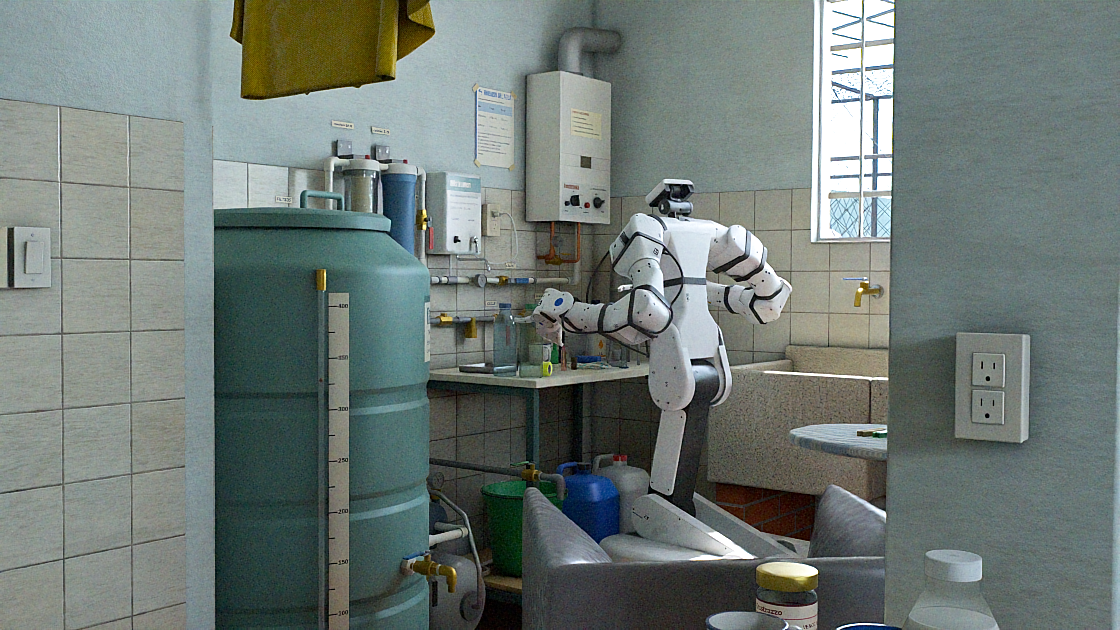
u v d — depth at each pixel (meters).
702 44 4.354
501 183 4.226
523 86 4.313
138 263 2.384
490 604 4.069
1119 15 1.164
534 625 1.914
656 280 3.132
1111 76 1.170
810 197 4.093
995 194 1.244
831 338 4.056
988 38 1.244
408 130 3.836
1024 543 1.233
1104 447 1.182
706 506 3.476
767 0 4.183
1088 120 1.185
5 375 2.167
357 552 2.702
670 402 3.352
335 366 2.653
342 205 2.956
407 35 2.099
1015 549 1.239
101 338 2.322
